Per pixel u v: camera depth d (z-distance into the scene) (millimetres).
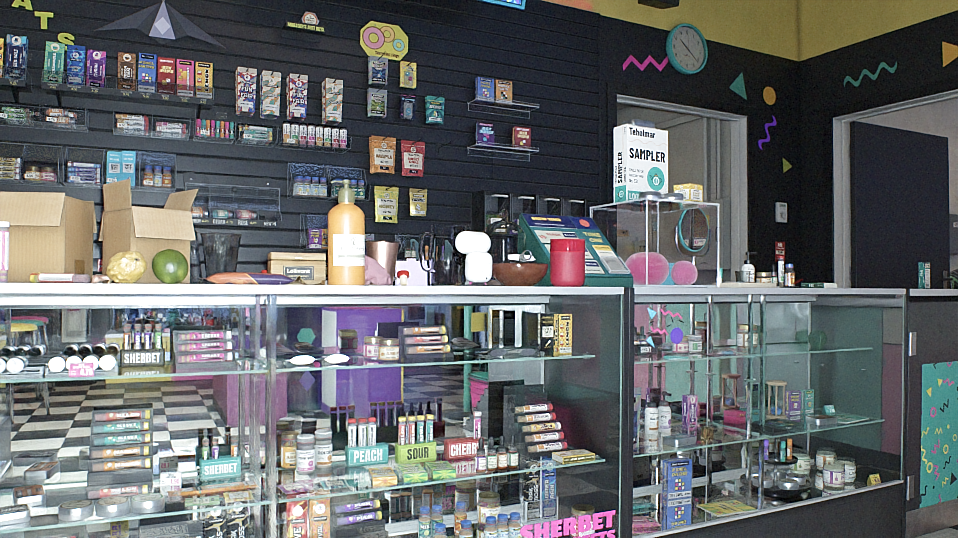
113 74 2796
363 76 3268
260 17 3059
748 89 4420
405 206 3357
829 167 4415
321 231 3052
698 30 4180
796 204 4609
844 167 4425
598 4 3900
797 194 4614
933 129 5139
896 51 4014
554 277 1755
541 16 3708
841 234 4422
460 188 3487
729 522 1947
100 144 2773
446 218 3452
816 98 4518
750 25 4437
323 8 3185
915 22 3906
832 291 2149
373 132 3288
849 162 4681
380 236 3300
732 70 4359
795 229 4602
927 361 2384
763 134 4476
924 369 2374
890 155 4574
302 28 3039
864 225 4455
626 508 1784
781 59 4563
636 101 4075
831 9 4410
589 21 3847
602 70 3907
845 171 4429
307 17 3082
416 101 3386
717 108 4277
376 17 3298
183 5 2916
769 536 2025
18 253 1373
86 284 1247
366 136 3290
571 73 3790
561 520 1700
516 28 3639
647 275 1930
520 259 1694
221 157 2999
